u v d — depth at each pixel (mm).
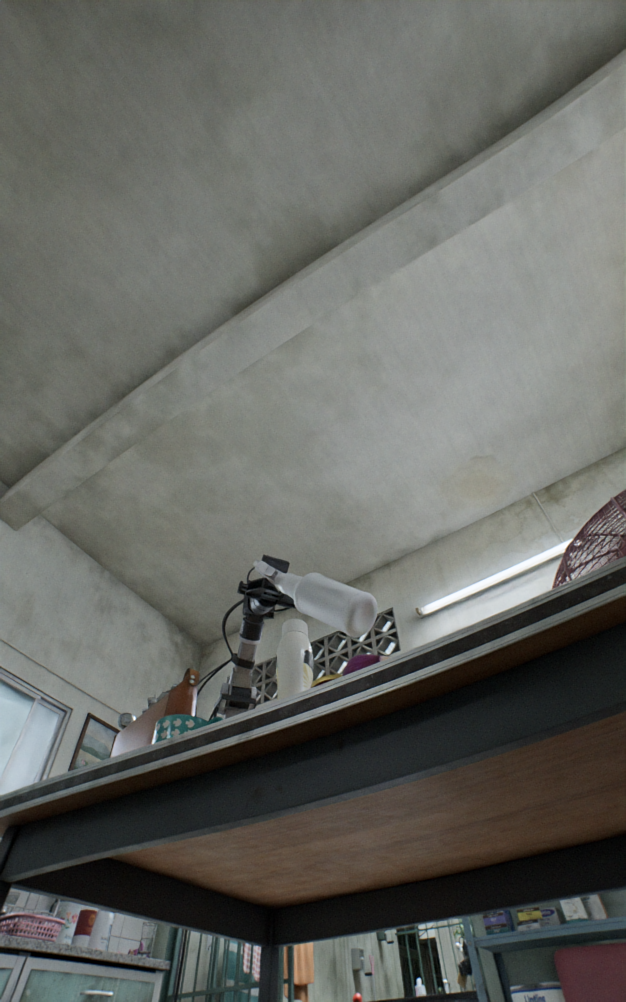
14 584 3101
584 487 3302
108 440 2888
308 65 2039
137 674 3686
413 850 807
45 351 2814
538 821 743
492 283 2647
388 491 3514
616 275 2612
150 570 3937
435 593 3450
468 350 2889
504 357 2917
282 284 2596
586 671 411
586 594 414
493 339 2847
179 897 877
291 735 525
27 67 2021
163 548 3795
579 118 1957
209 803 541
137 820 582
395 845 784
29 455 3251
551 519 3290
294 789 495
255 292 2662
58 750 2815
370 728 498
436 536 3785
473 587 3205
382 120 2170
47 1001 1760
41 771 2708
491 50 2020
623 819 759
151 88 2073
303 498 3534
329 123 2175
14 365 2857
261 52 2008
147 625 4048
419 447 3298
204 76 2053
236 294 2666
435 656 463
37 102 2090
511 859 872
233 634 4440
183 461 3320
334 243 2514
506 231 2478
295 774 508
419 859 843
